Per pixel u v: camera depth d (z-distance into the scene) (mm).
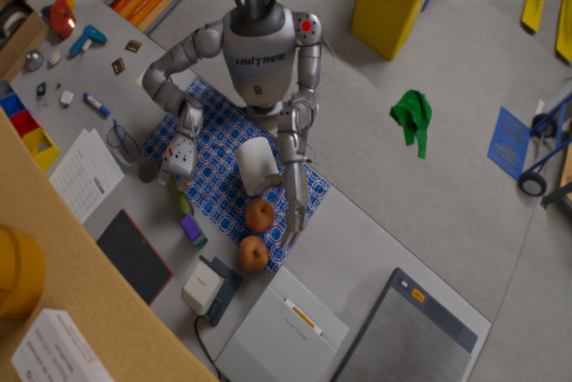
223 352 672
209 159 971
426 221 1850
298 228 756
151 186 950
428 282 877
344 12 2266
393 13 1817
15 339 342
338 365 820
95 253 377
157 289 861
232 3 2286
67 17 1090
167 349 348
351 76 2110
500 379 1591
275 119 1184
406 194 1894
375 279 881
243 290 873
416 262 892
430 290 871
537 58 2216
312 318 716
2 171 407
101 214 926
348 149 1968
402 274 841
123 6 1899
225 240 909
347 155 1958
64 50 1102
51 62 1066
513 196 1893
